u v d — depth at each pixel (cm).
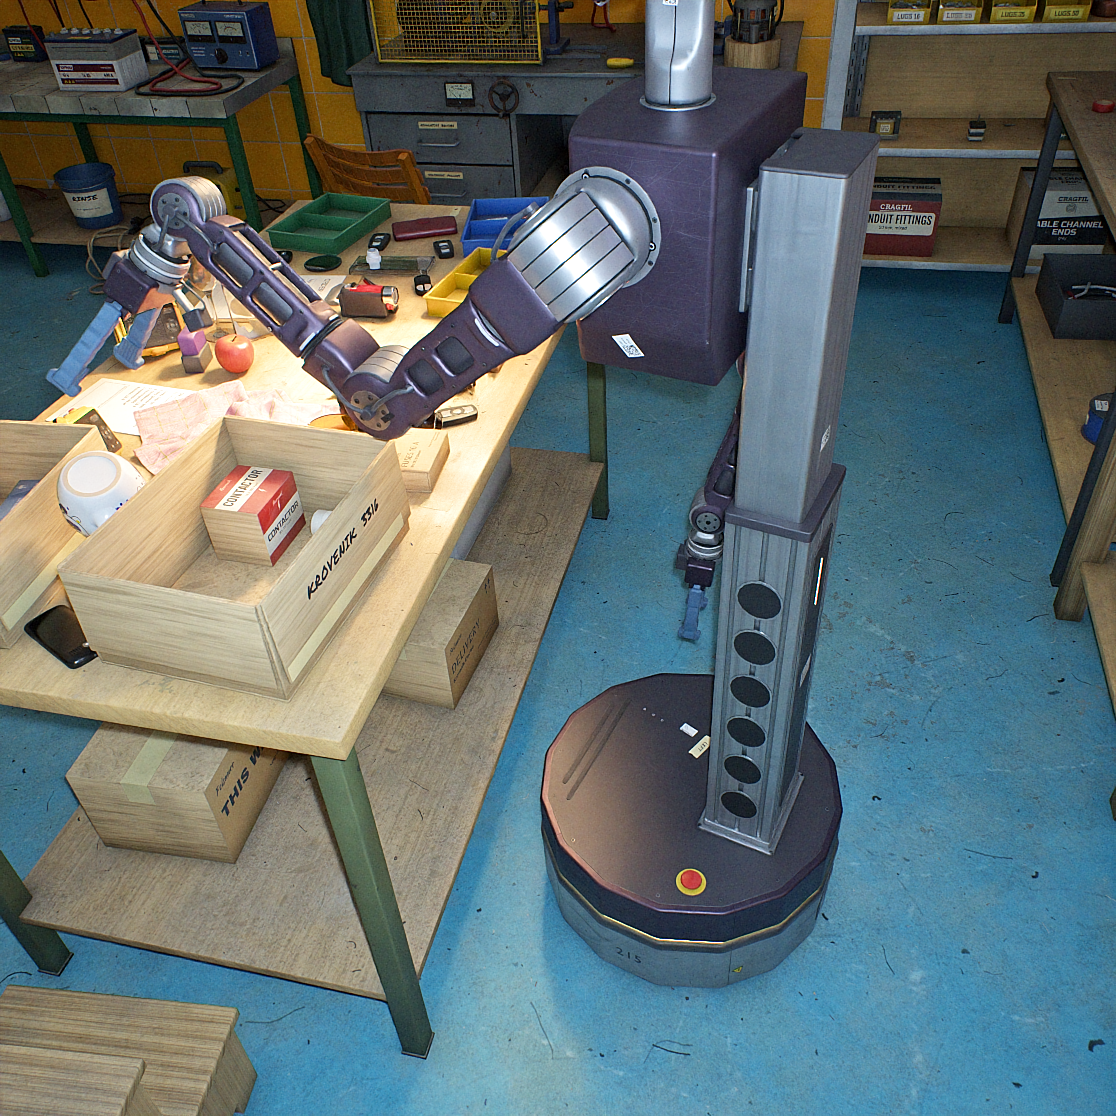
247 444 139.4
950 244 370.9
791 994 171.8
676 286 103.9
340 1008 174.1
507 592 227.8
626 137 98.3
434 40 329.8
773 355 112.3
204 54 390.0
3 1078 126.4
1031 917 180.6
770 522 124.6
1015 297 333.6
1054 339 309.2
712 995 172.3
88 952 185.0
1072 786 201.8
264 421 136.1
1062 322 305.7
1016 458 290.8
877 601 246.8
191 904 169.9
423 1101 161.5
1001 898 183.7
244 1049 169.6
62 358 372.2
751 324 111.3
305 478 140.1
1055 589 246.9
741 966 167.4
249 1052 169.1
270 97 419.6
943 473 287.0
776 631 134.7
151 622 113.1
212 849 173.7
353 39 389.0
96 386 177.2
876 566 257.0
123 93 373.6
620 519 278.2
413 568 133.6
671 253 102.0
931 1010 168.6
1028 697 220.4
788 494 122.4
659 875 161.5
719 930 158.5
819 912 179.4
